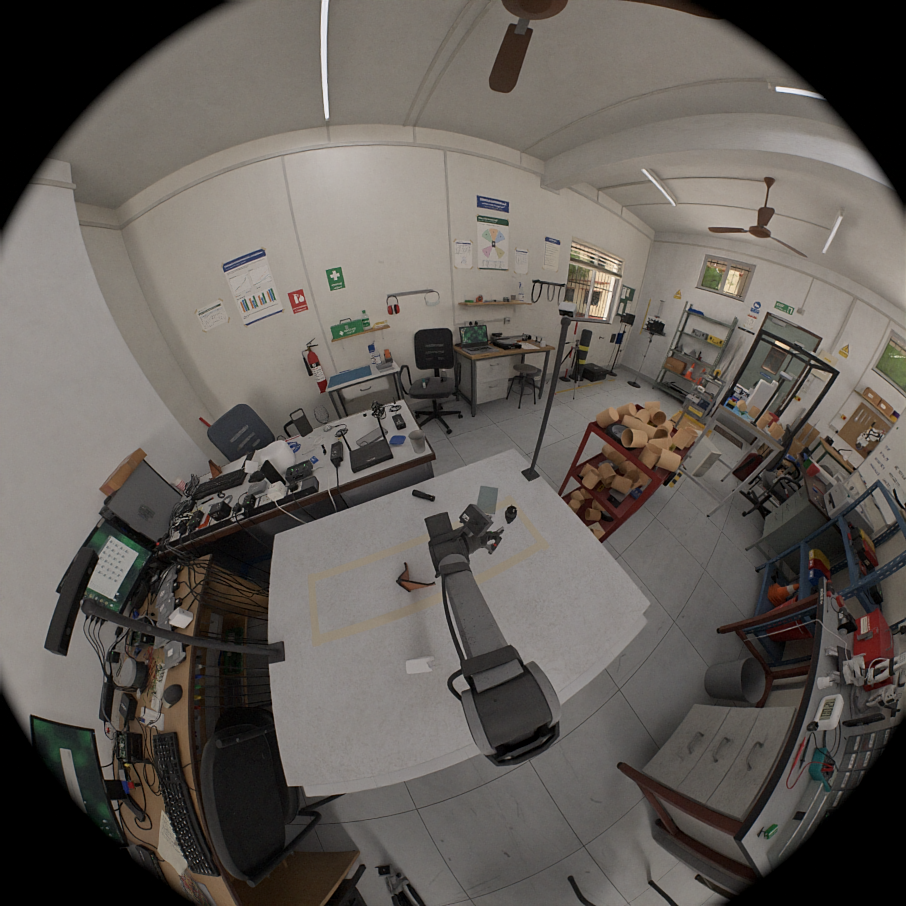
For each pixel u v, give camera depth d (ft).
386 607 1.687
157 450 2.118
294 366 5.557
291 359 5.375
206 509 2.213
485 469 2.942
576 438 7.008
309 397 6.444
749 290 3.867
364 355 6.503
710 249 4.502
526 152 3.235
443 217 4.435
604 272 7.651
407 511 2.489
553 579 1.809
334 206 3.170
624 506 3.079
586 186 4.407
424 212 4.162
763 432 2.378
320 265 4.101
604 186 4.164
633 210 5.198
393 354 6.949
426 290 5.912
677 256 6.236
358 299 5.244
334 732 0.851
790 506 2.099
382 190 3.328
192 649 0.917
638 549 3.919
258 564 3.908
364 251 4.369
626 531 4.303
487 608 0.774
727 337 5.503
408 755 0.793
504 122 2.057
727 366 6.477
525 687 0.422
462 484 2.765
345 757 0.716
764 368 4.674
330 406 7.047
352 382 5.507
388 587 1.830
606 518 3.934
